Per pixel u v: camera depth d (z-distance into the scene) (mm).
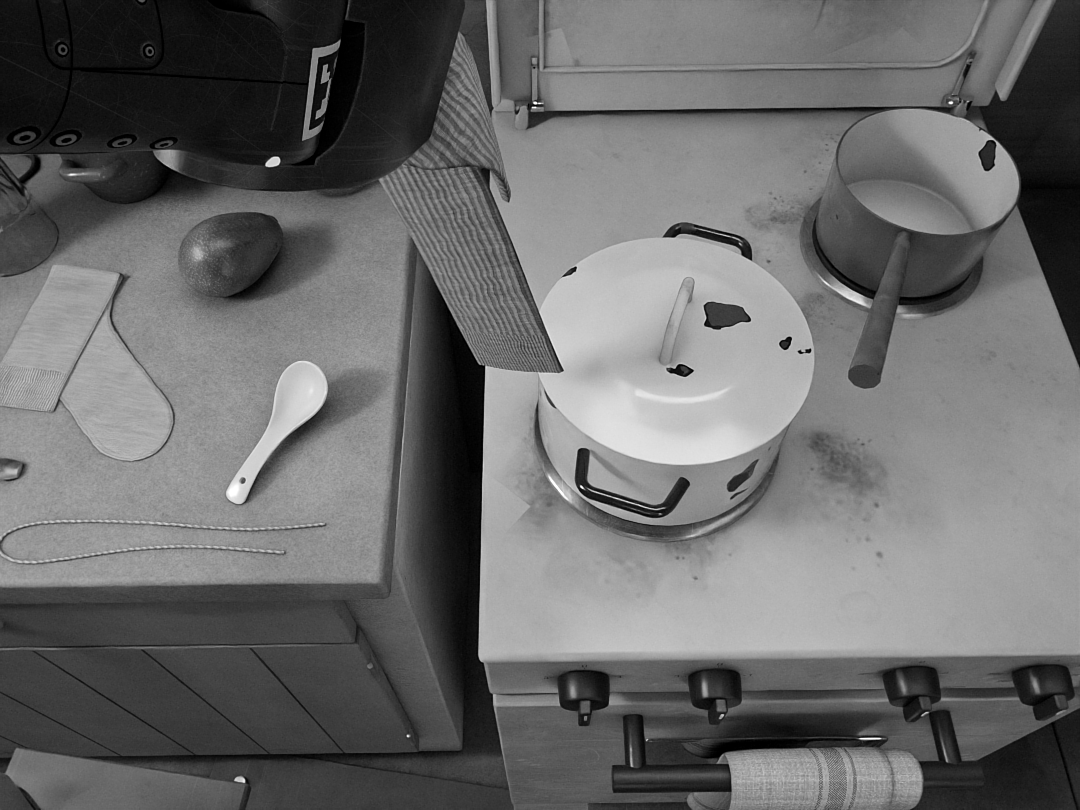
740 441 602
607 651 651
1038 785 1389
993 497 712
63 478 768
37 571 725
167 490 762
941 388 765
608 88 898
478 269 513
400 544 811
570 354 633
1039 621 660
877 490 716
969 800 1378
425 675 1066
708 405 605
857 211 749
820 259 829
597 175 897
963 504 709
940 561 685
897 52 868
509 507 710
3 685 1009
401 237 907
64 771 640
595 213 870
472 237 492
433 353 1087
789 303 661
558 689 698
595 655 650
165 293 871
